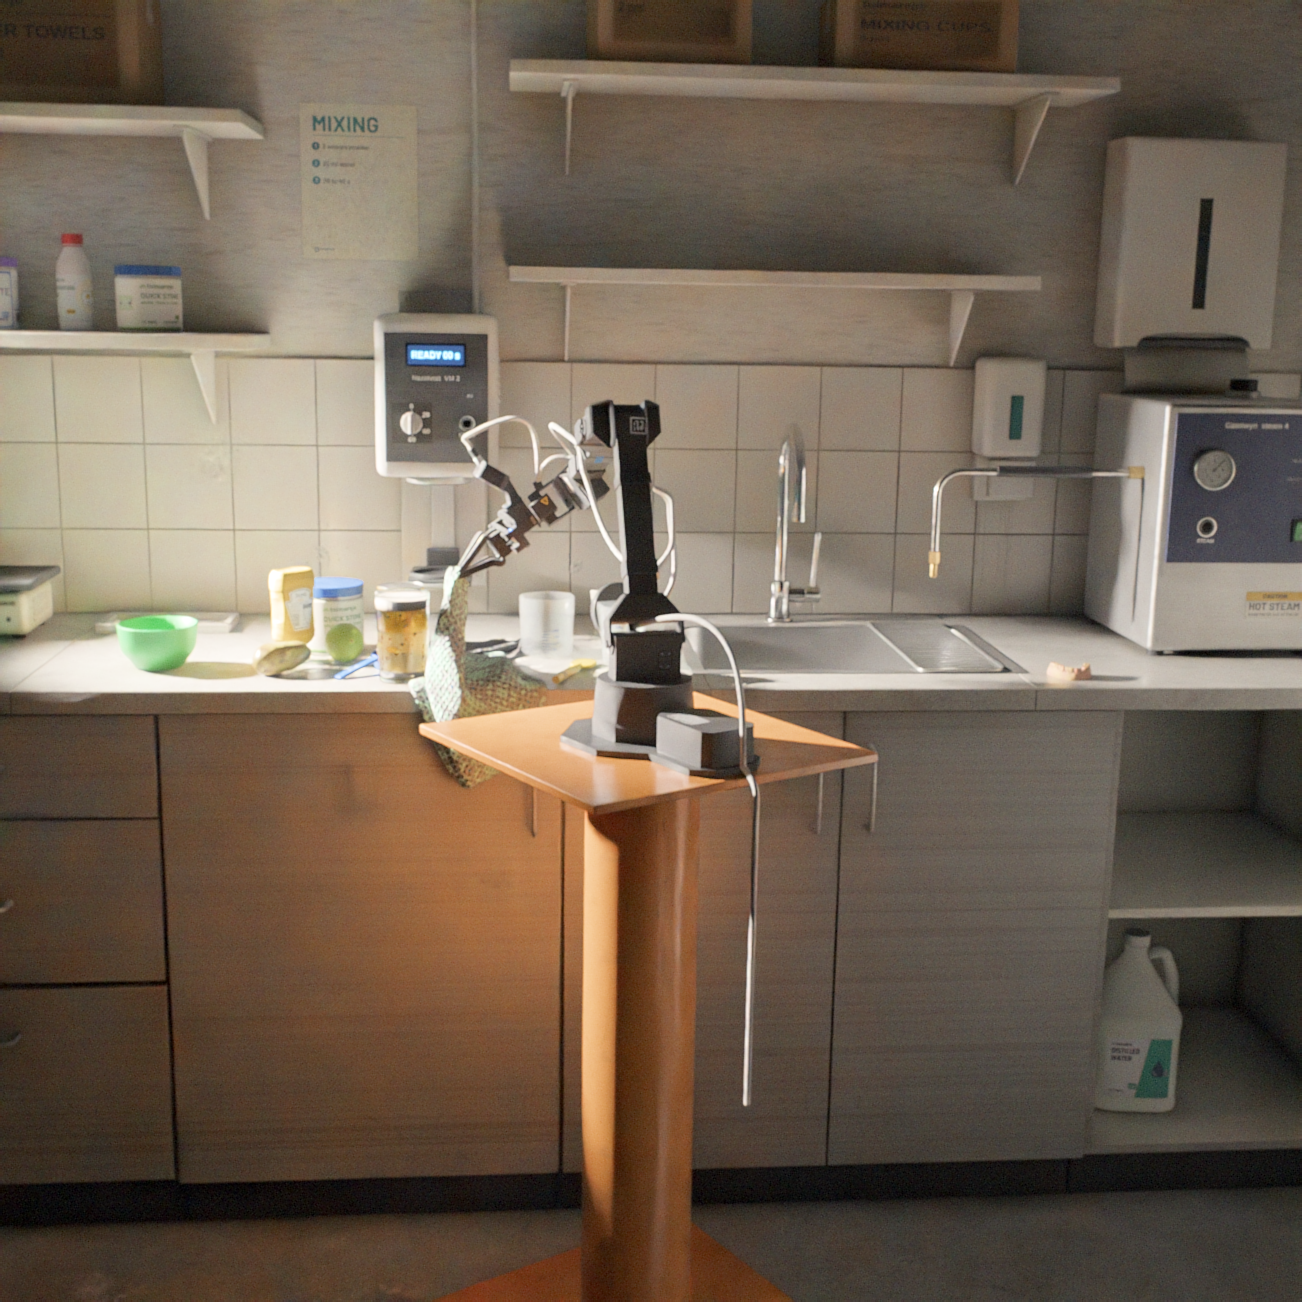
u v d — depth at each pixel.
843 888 2.584
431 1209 2.713
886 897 2.594
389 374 2.695
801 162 2.934
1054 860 2.605
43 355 2.883
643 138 2.903
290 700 2.427
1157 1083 2.835
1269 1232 2.700
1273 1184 2.838
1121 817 3.163
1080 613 3.142
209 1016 2.538
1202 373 2.966
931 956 2.621
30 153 2.821
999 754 2.561
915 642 2.815
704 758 1.986
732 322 2.982
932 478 3.062
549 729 2.195
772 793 2.542
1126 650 2.819
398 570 3.012
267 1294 2.484
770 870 2.568
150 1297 2.471
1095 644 2.865
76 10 2.571
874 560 3.085
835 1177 2.764
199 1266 2.552
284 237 2.885
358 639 2.587
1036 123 2.831
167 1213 2.674
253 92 2.832
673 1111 2.202
